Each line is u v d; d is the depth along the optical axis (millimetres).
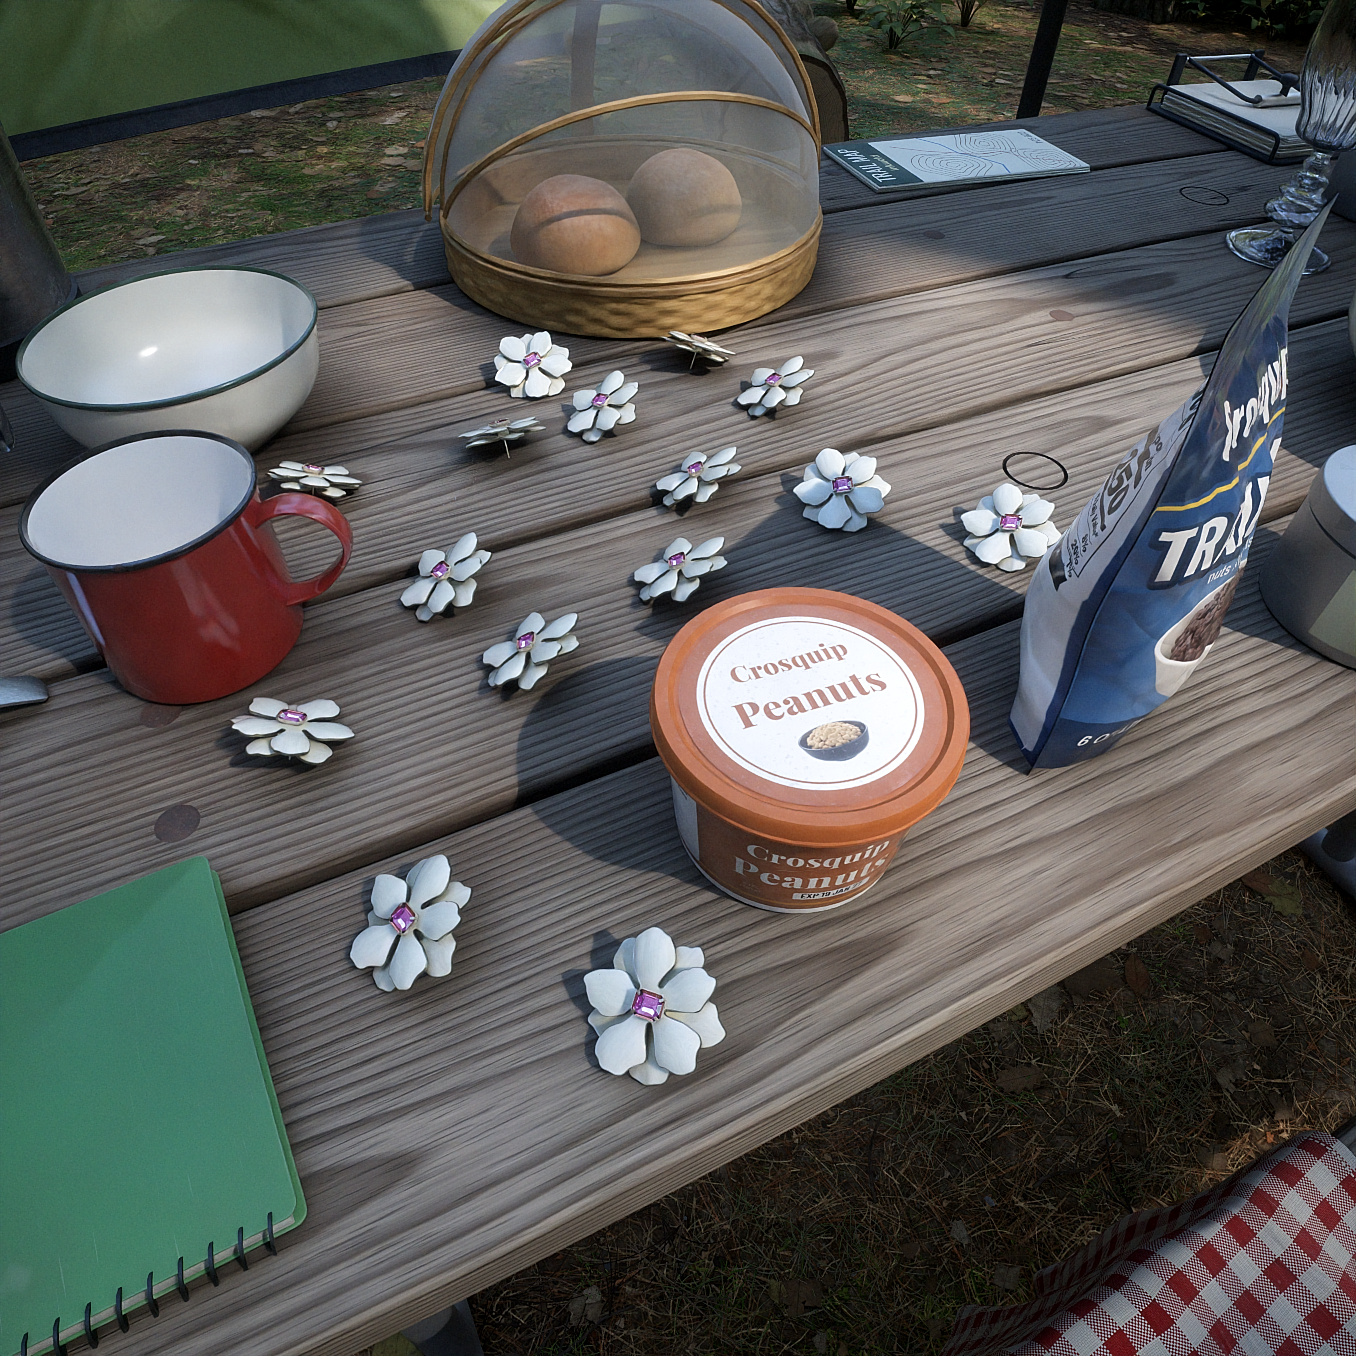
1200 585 304
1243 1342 481
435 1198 256
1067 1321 492
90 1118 256
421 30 3425
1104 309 633
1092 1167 940
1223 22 4547
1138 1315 486
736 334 593
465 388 547
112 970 286
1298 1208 523
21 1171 246
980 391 553
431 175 589
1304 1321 488
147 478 381
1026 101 1961
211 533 327
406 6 3381
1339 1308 486
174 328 528
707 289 565
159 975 286
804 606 323
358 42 3317
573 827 341
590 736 370
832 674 301
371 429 513
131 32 2942
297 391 471
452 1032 289
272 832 336
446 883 300
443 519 460
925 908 321
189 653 353
